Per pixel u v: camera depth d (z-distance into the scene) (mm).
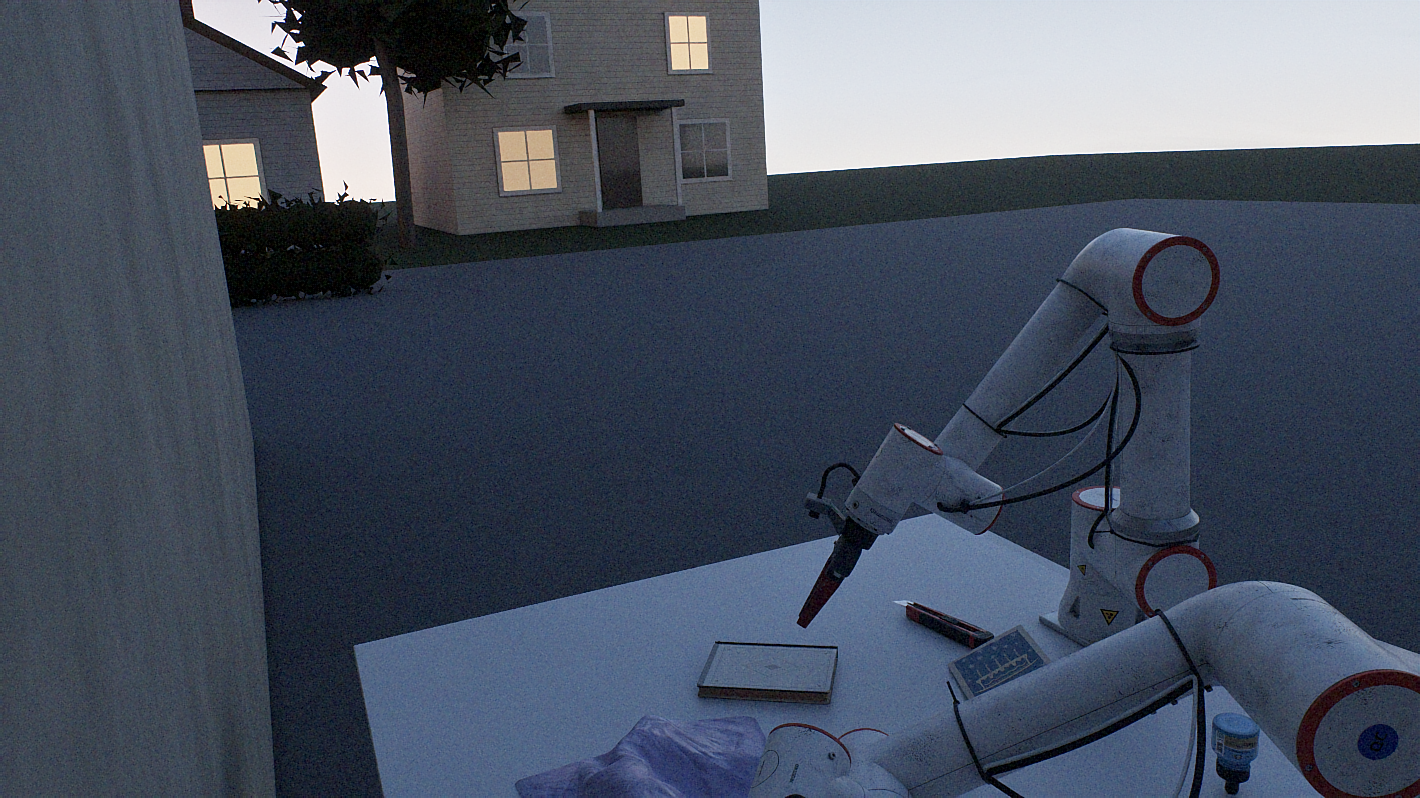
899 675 1530
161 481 1261
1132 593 1416
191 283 2525
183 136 3403
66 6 1108
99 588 770
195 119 5005
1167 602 1409
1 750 478
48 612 607
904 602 1732
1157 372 1349
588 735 1418
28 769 516
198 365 2289
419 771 1357
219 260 5156
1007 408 1495
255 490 4892
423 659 1666
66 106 993
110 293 1085
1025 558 1925
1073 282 1475
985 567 1895
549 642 1700
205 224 4073
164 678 1022
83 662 677
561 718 1466
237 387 4724
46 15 962
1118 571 1451
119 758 742
